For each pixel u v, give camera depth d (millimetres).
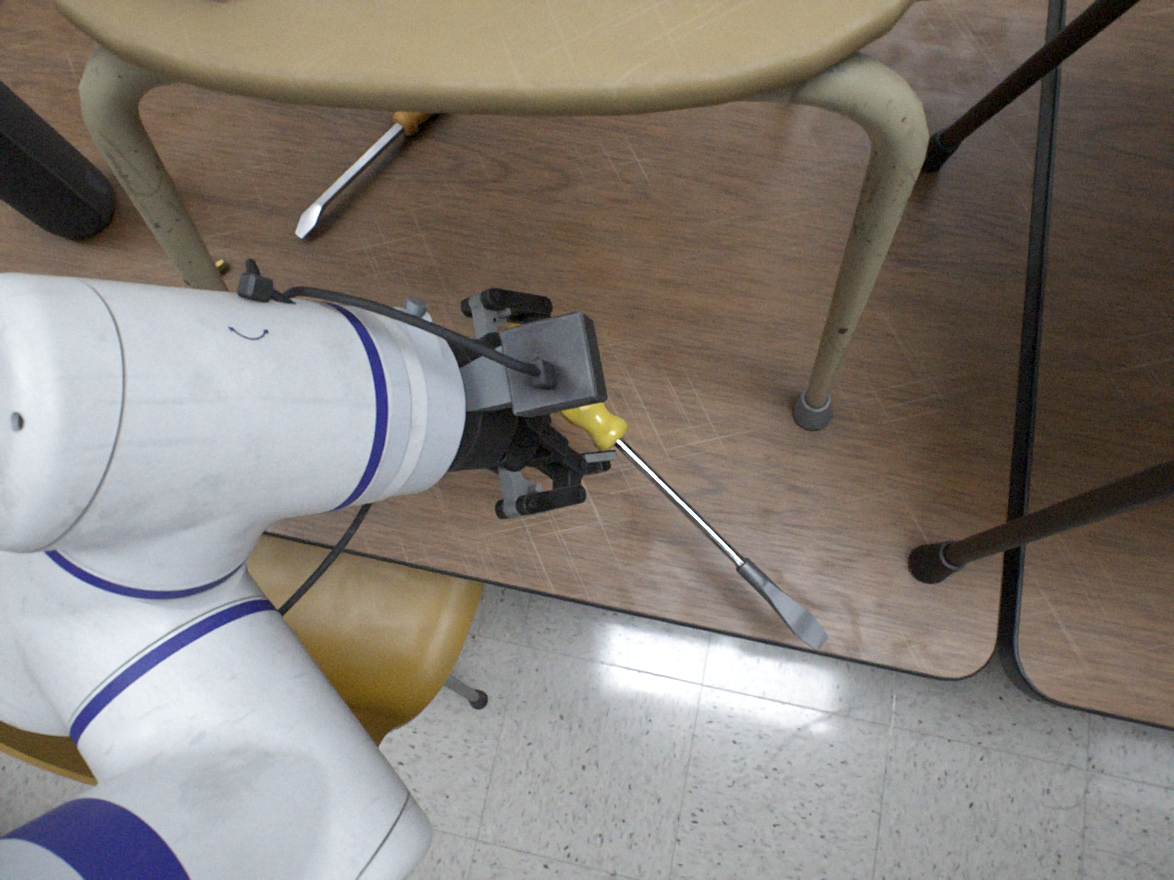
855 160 725
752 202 719
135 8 279
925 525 642
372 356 357
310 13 276
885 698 1303
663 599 636
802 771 1281
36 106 774
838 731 1294
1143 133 721
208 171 749
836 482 654
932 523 642
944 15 760
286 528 662
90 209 708
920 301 689
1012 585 637
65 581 334
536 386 364
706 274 703
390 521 660
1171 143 717
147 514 293
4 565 351
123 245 733
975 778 1268
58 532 274
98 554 324
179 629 349
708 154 733
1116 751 1270
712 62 265
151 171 377
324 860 322
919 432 661
